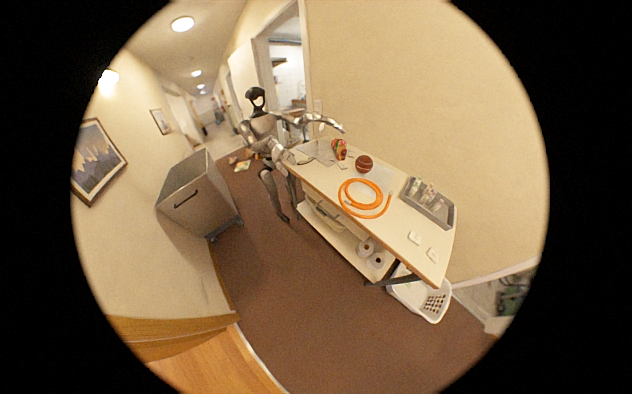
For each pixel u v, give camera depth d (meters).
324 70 0.630
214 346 0.473
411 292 0.729
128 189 0.349
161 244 0.497
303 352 0.541
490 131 0.175
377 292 0.841
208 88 4.919
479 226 0.330
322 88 0.746
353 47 0.401
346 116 0.761
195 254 0.827
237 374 0.324
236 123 4.009
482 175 0.270
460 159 0.343
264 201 1.662
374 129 0.662
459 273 0.480
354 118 0.724
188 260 0.689
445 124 0.334
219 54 1.528
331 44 0.458
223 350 0.468
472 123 0.229
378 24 0.231
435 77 0.250
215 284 0.811
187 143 1.993
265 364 0.442
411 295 0.711
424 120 0.407
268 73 1.171
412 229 0.402
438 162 0.448
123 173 0.320
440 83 0.250
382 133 0.636
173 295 0.356
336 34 0.389
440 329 0.421
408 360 0.332
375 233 0.415
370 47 0.349
